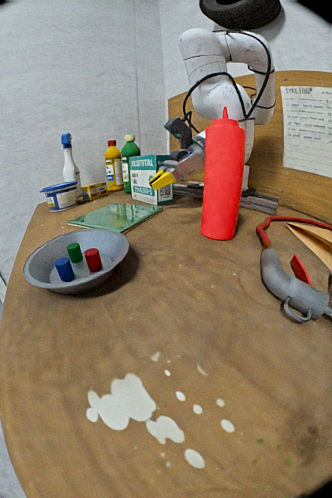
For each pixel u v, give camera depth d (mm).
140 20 310
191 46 126
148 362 90
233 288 143
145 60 510
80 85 466
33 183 586
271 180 442
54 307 129
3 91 291
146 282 158
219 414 57
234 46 123
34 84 355
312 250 191
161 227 276
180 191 502
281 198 433
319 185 303
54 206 413
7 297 136
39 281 127
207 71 160
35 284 118
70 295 143
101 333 109
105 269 135
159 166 351
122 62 475
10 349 87
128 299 140
